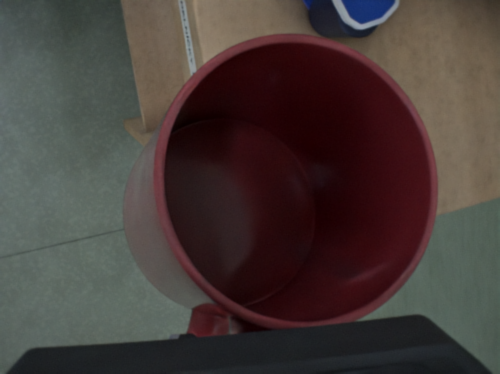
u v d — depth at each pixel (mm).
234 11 486
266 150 280
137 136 1106
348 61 195
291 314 207
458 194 570
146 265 236
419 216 195
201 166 272
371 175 229
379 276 198
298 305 225
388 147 213
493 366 856
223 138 276
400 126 202
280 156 281
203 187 271
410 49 533
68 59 1224
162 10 1044
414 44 533
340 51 191
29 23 1191
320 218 276
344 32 459
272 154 280
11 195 1235
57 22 1206
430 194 192
